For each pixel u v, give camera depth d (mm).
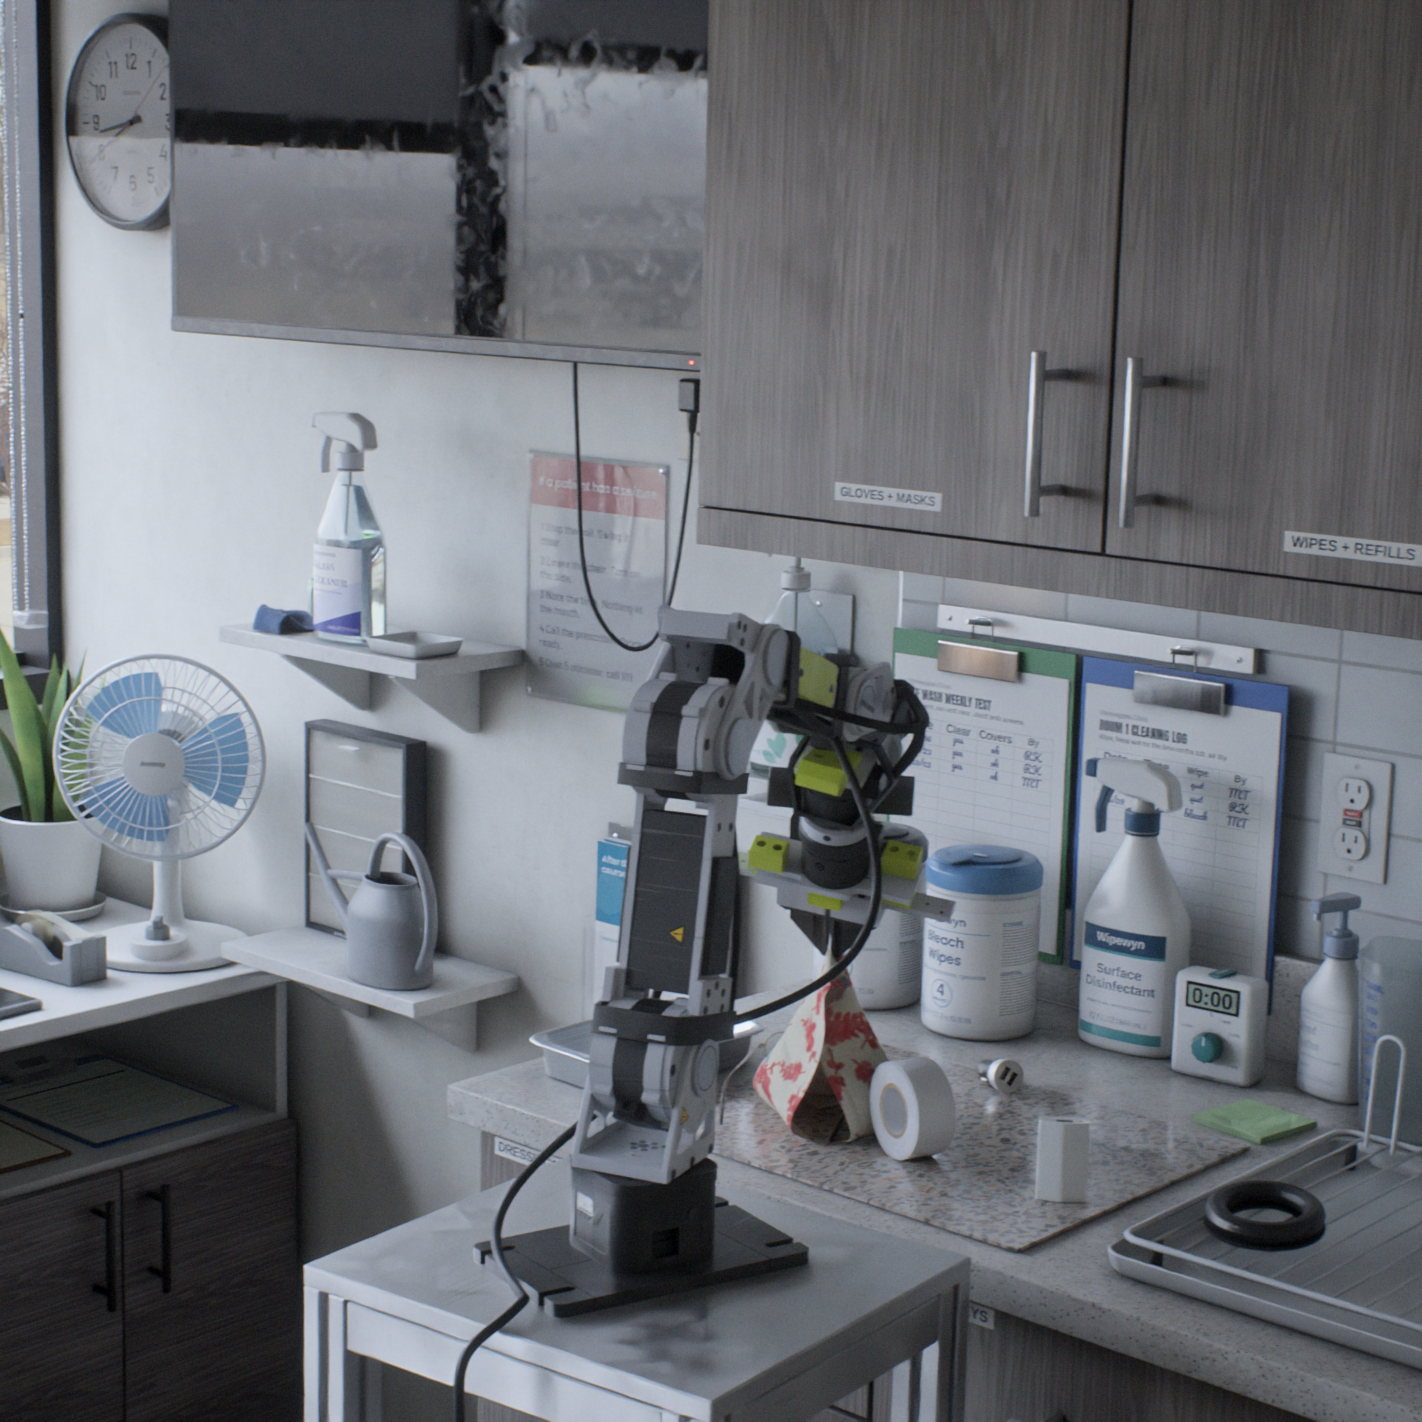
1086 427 2280
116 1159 3426
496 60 2978
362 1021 3530
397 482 3363
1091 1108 2423
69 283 3770
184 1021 3726
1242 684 2563
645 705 1922
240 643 3334
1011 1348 2100
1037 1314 2037
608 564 3134
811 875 2263
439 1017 3332
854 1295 1914
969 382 2356
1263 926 2577
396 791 3367
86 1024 3307
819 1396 1847
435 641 3220
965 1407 2137
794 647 1999
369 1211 3566
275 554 3538
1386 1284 2037
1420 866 2486
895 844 2270
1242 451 2183
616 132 2871
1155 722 2632
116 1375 3448
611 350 2911
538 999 3300
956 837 2811
